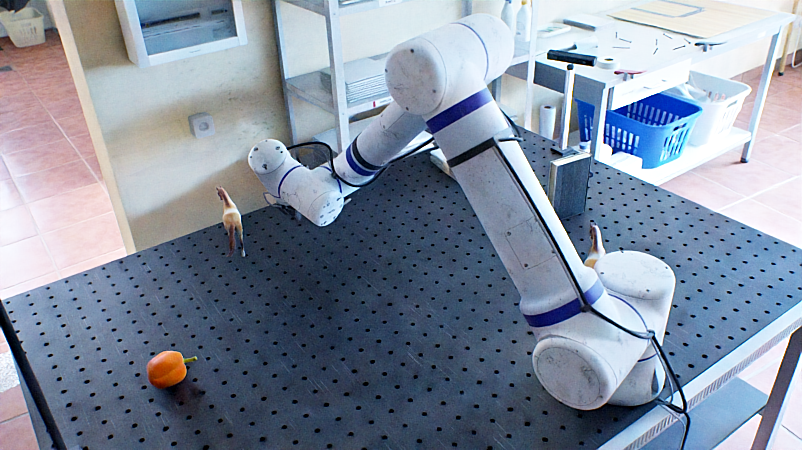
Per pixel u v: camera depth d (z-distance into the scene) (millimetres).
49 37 6981
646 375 1396
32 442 2376
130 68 2378
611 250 1903
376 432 1383
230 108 2666
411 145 2722
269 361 1578
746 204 3529
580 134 3771
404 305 1734
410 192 2244
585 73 2866
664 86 3057
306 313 1724
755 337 1577
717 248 1888
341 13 2261
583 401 1228
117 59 2340
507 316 1678
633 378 1391
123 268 1937
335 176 1671
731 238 1927
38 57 6387
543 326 1228
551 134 3539
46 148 4558
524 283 1232
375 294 1779
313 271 1881
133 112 2448
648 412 1400
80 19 2220
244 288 1828
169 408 1466
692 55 3050
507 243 1218
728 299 1696
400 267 1879
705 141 3676
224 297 1798
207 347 1630
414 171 2373
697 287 1742
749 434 2265
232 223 1903
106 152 2457
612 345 1205
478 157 1189
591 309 1190
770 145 4102
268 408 1453
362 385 1499
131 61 2370
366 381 1509
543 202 1216
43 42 6816
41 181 4134
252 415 1438
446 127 1196
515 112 3011
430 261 1897
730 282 1754
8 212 3817
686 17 3472
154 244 2716
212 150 2695
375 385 1497
